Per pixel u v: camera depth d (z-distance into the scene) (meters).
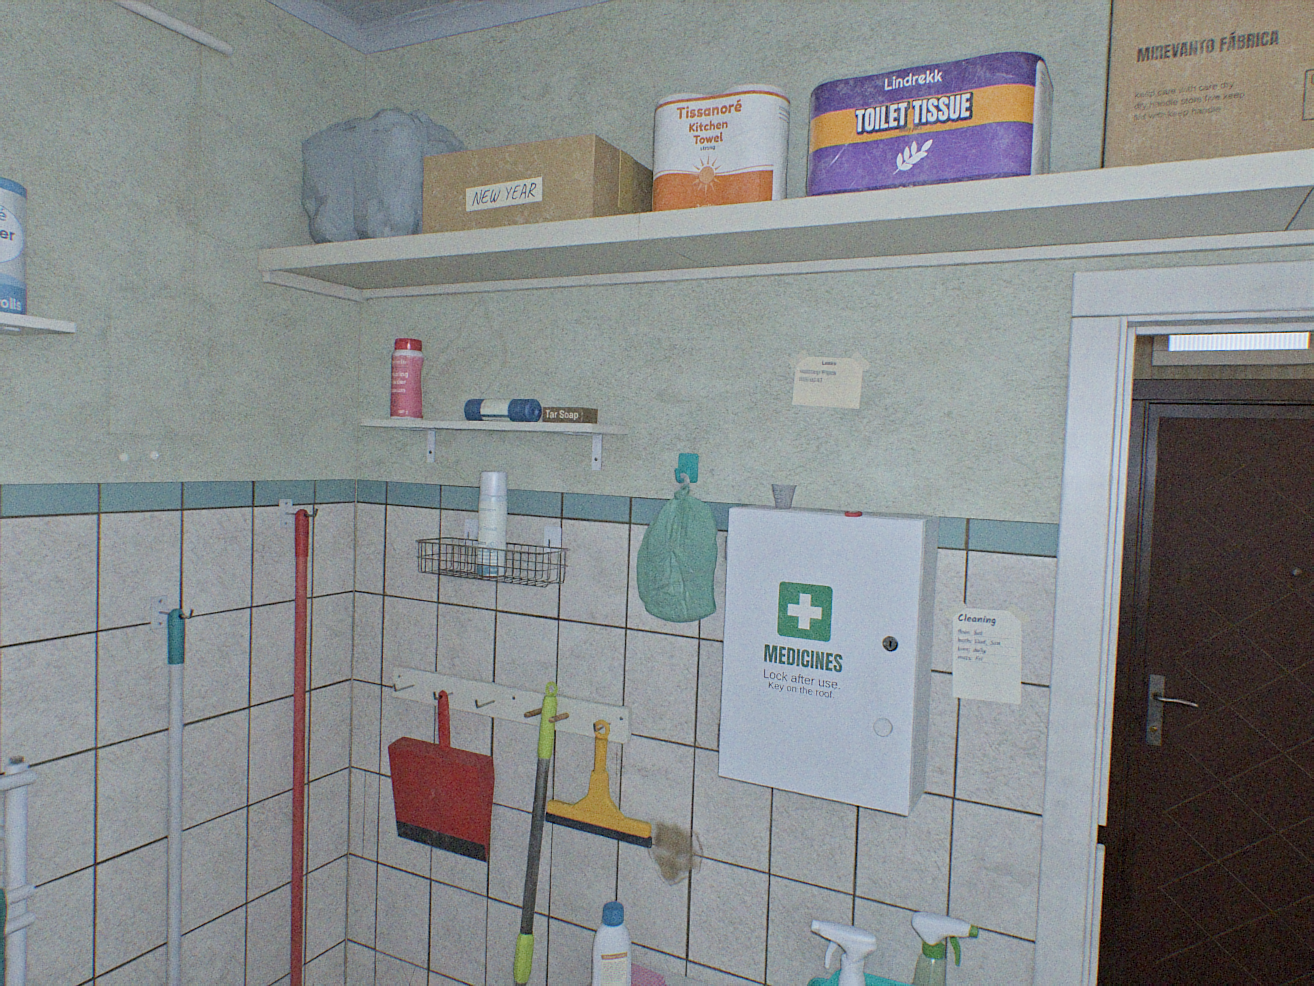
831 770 1.472
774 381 1.643
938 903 1.532
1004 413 1.468
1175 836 3.082
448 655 1.998
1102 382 1.389
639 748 1.786
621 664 1.800
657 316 1.746
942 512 1.515
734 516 1.538
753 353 1.660
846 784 1.461
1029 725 1.461
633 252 1.575
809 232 1.389
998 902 1.489
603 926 1.616
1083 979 1.429
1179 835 3.076
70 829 1.570
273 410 1.896
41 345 1.488
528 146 1.572
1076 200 1.158
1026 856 1.468
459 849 1.939
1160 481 3.079
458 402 1.970
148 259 1.640
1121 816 3.127
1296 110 1.081
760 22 1.639
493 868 1.955
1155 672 3.099
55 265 1.500
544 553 1.741
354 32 2.008
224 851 1.847
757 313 1.655
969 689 1.500
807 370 1.612
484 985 1.974
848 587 1.452
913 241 1.422
